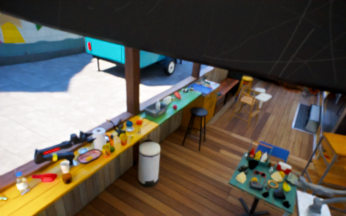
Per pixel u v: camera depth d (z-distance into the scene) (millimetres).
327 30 65
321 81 71
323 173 3336
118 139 2707
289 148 4614
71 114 4798
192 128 4724
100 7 102
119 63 6413
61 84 5982
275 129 5211
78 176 2158
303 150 4611
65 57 7831
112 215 2888
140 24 95
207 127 4949
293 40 70
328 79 70
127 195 3170
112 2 97
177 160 3901
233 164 3983
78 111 4932
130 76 2895
